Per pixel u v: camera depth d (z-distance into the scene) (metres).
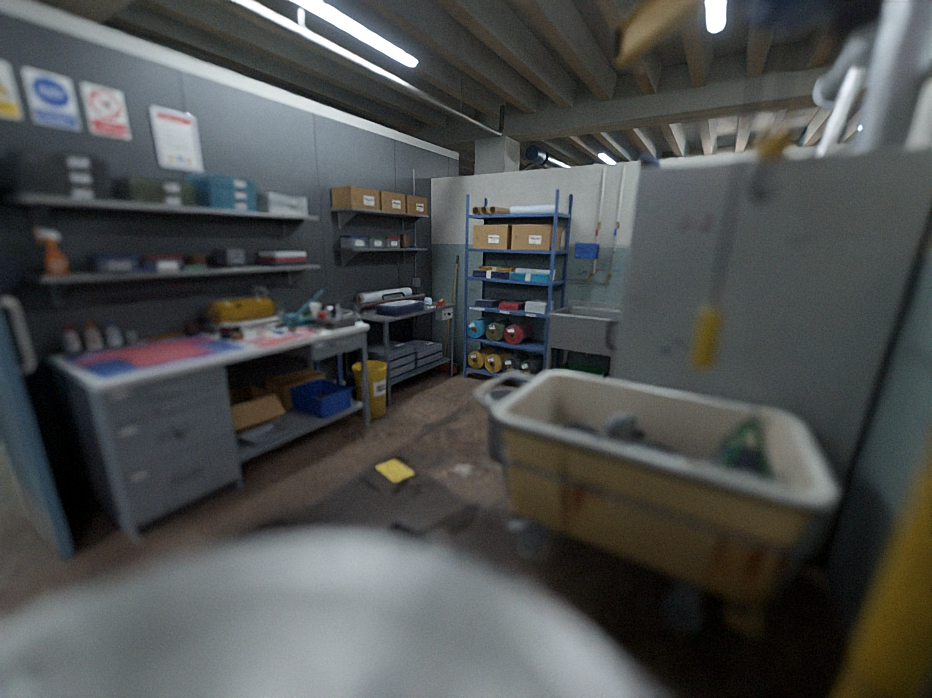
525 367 4.155
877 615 0.911
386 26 3.346
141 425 1.956
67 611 0.683
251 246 3.035
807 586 1.841
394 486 2.536
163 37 3.256
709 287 1.922
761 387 1.899
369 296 3.924
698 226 1.894
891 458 1.504
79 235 2.216
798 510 1.193
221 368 2.240
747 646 1.560
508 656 0.619
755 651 1.541
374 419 3.480
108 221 2.310
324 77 4.037
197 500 2.301
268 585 0.738
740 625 1.361
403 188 4.335
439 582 0.753
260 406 2.806
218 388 2.243
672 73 4.173
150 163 2.433
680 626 1.612
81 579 1.810
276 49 3.531
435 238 4.857
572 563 1.950
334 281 3.747
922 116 1.782
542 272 3.966
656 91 4.282
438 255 4.888
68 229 2.175
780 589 1.409
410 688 0.539
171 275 2.381
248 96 2.848
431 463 2.806
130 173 2.360
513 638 0.648
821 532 1.900
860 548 1.614
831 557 1.878
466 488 2.528
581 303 4.057
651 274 2.045
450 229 4.714
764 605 1.739
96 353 2.235
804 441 1.531
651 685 1.415
